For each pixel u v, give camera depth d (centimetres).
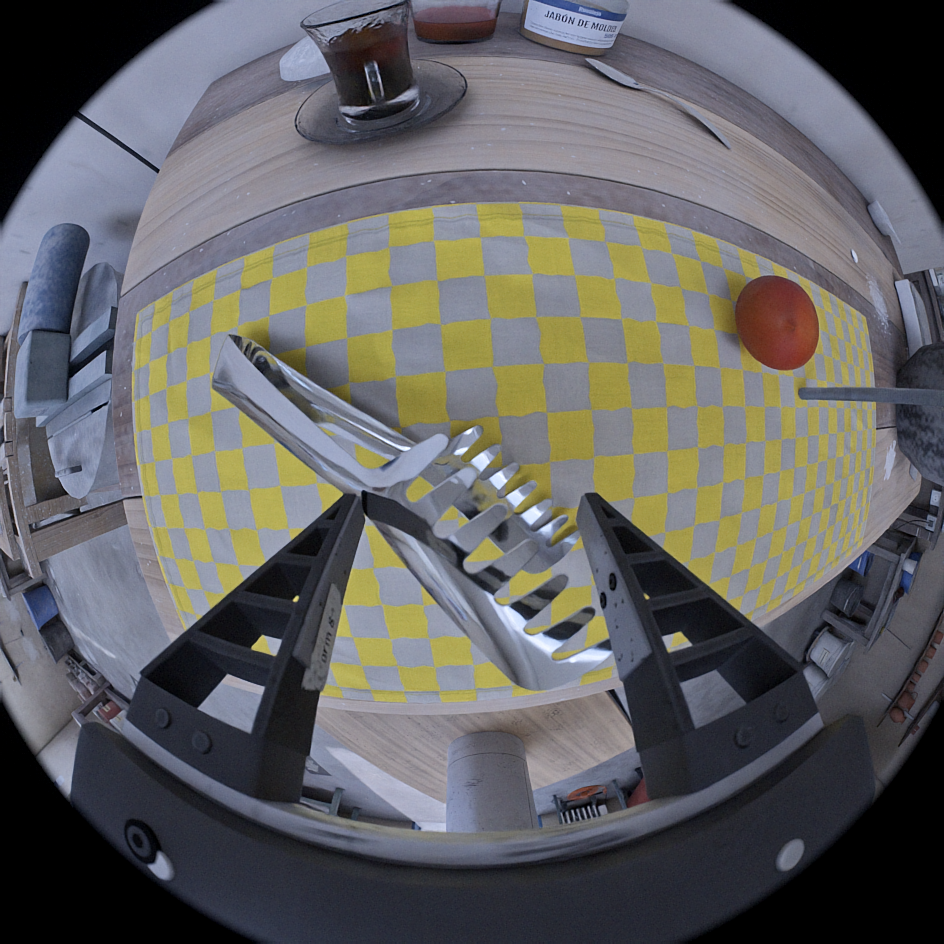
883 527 19.2
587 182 13.7
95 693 95.4
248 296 14.1
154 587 16.5
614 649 6.2
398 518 8.9
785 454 16.4
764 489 16.6
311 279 14.2
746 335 12.2
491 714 27.6
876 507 18.4
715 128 11.5
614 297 14.8
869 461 17.2
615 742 29.7
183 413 14.8
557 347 15.1
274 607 5.5
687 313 14.9
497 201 13.9
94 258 24.2
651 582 7.3
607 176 13.6
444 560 8.5
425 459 8.7
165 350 14.1
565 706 27.9
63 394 18.0
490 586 8.2
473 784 20.8
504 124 12.9
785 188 12.8
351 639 17.0
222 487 15.5
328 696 17.9
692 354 15.3
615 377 15.4
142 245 12.5
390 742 28.2
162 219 12.3
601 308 14.9
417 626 16.9
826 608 126.3
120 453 14.9
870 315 14.7
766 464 16.4
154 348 14.0
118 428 14.6
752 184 13.1
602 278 14.6
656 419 15.7
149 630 110.2
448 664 17.4
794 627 124.2
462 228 14.1
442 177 13.6
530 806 18.4
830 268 14.1
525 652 8.1
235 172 12.4
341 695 17.7
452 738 28.2
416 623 16.9
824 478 16.9
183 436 15.0
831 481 17.0
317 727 118.5
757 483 16.5
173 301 13.6
